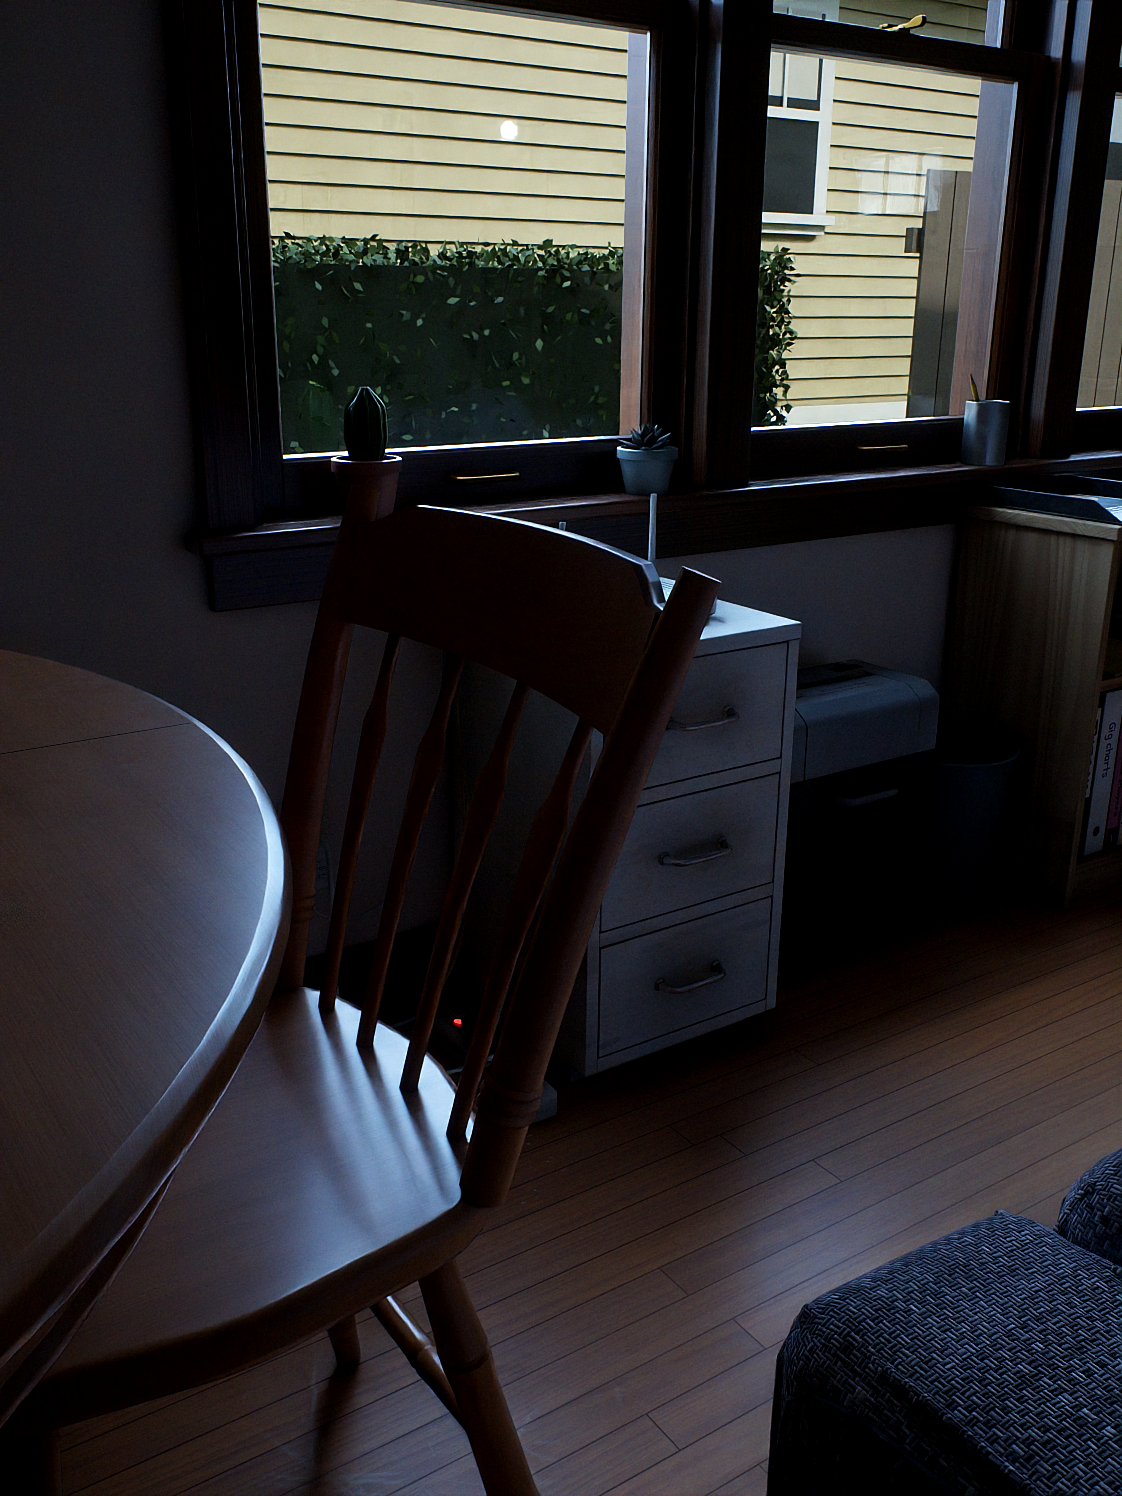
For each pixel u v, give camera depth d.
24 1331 0.369
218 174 1.522
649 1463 1.216
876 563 2.307
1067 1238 0.575
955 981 2.083
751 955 1.863
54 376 1.500
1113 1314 0.498
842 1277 1.449
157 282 1.534
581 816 0.802
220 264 1.549
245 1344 0.761
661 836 1.708
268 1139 0.926
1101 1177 0.574
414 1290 1.426
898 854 2.147
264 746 1.762
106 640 1.611
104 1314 0.766
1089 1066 1.853
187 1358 0.747
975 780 2.204
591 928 0.820
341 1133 0.933
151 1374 0.739
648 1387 1.301
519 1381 1.307
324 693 1.108
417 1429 1.251
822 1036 1.925
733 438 2.037
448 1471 1.206
